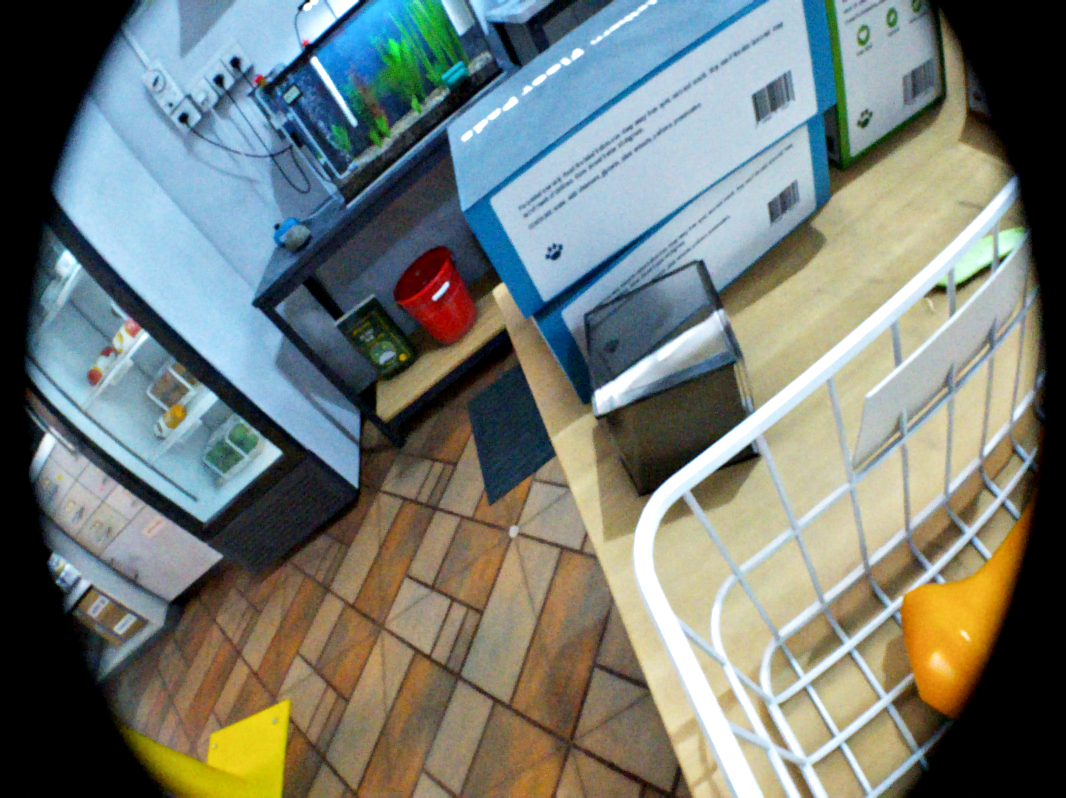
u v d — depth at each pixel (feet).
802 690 0.619
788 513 0.519
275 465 5.083
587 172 0.886
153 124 4.510
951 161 0.976
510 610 3.883
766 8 0.778
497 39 5.210
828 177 1.087
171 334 4.025
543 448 4.715
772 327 1.006
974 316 0.444
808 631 0.659
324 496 5.506
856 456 0.518
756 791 0.284
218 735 4.688
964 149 0.970
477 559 4.371
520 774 3.074
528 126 0.964
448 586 4.364
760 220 1.078
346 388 5.369
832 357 0.432
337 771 3.775
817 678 0.618
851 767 0.532
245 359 4.929
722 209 1.025
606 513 0.963
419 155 4.334
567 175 0.881
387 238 6.032
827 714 0.580
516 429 5.079
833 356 0.432
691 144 0.898
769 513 0.792
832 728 0.566
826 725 0.578
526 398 5.290
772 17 0.788
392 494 5.593
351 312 5.708
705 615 0.753
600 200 0.923
